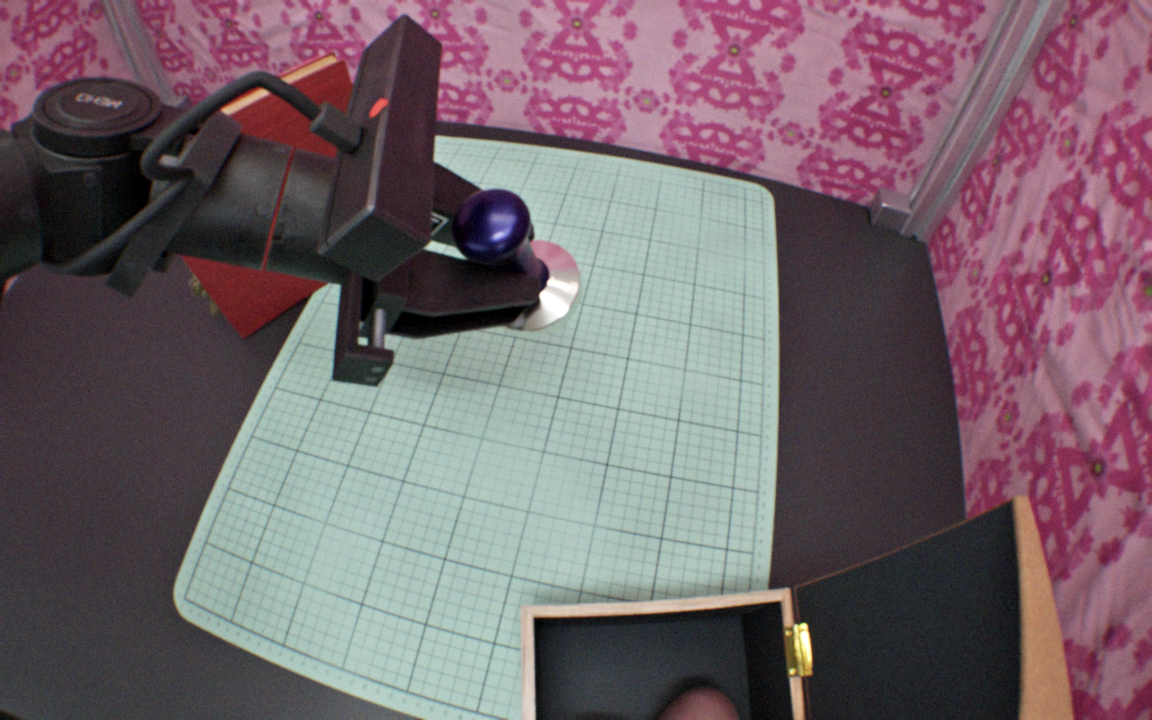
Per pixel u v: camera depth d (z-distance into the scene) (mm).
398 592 353
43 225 134
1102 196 272
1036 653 122
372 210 147
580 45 536
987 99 405
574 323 485
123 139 146
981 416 408
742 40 484
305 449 408
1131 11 211
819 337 491
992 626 154
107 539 349
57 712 258
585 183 592
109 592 325
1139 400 223
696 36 494
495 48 559
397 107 172
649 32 504
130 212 171
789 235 566
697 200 585
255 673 311
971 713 150
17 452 379
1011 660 141
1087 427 269
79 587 321
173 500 376
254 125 344
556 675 325
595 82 572
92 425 406
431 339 471
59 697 266
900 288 533
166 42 598
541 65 568
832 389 460
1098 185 276
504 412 435
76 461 383
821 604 259
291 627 332
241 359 455
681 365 465
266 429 416
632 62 539
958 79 433
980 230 454
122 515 363
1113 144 256
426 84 194
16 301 490
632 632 342
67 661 285
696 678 325
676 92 558
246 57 615
